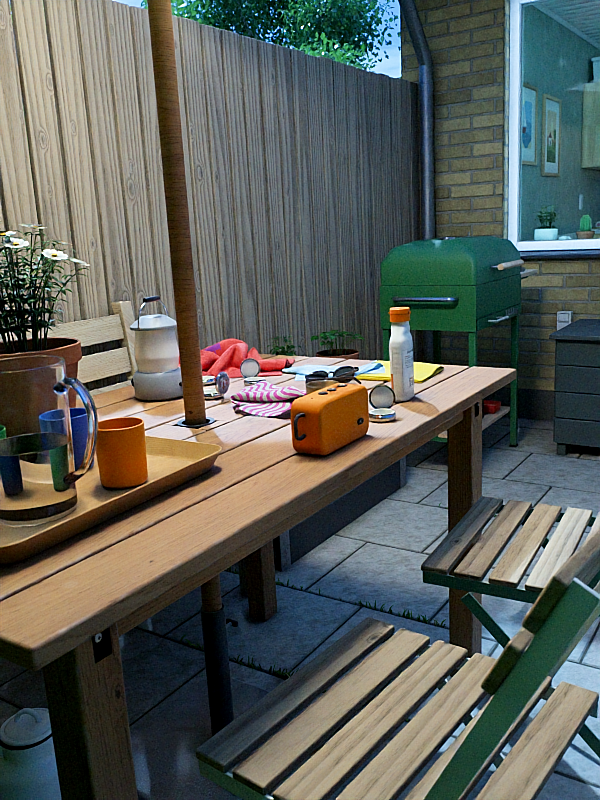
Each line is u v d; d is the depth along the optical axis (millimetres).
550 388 3918
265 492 995
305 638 2011
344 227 3441
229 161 2750
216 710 1488
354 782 810
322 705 942
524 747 849
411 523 2728
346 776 827
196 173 2595
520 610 2092
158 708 1750
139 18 2325
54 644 667
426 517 2775
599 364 3194
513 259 3276
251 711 938
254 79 2814
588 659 1847
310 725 906
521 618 2051
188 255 1297
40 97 2055
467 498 1675
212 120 2640
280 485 1019
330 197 3321
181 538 862
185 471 1030
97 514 899
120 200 2321
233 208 2786
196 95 2563
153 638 2053
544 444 3560
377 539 2609
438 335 3633
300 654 1937
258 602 2102
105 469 1016
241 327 2888
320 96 3204
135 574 777
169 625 2119
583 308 3739
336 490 1202
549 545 1356
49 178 2101
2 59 1952
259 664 1886
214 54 2621
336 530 2676
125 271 2362
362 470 1121
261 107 2876
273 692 974
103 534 887
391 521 2757
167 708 1649
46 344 1343
